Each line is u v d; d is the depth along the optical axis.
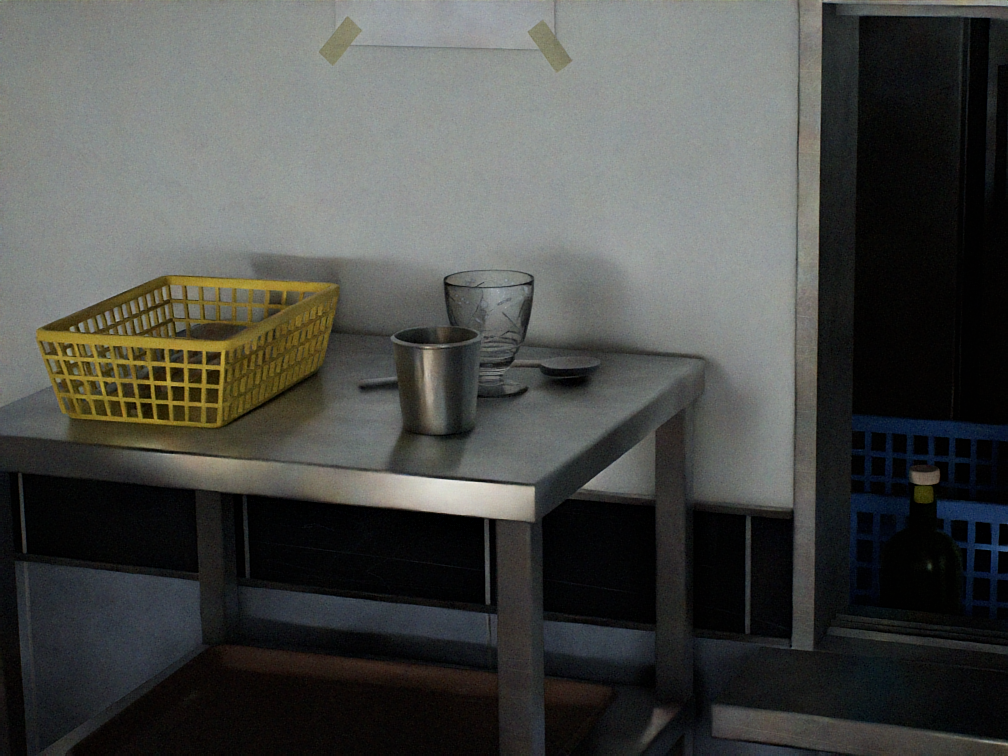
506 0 2.171
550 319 2.227
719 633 2.224
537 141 2.193
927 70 4.820
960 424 2.790
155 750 2.105
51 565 2.478
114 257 2.379
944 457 2.808
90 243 2.386
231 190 2.317
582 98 2.169
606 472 2.241
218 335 2.152
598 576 2.259
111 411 1.973
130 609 2.455
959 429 2.792
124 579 2.449
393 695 2.223
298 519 2.361
